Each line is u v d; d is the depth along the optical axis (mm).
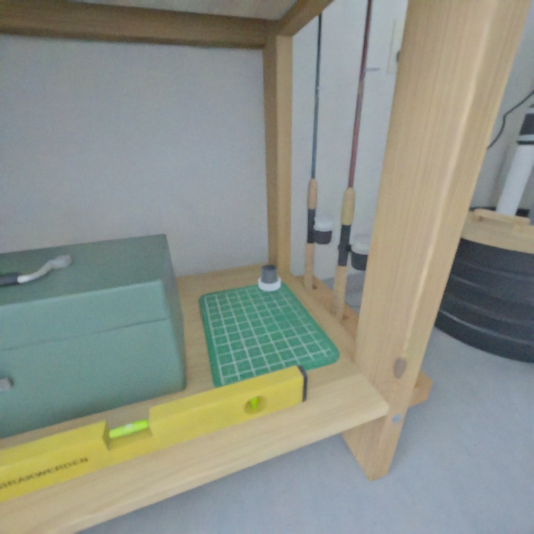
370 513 416
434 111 237
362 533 395
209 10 432
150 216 679
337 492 442
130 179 631
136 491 285
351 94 712
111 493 284
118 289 306
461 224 263
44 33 461
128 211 658
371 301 367
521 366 666
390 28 676
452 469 467
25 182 572
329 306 672
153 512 426
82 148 579
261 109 658
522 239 597
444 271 285
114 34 478
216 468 303
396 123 278
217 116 635
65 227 630
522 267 595
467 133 221
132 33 484
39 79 515
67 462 286
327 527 403
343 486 450
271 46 537
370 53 685
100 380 348
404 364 334
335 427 344
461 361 687
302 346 472
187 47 565
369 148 793
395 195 296
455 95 218
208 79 600
